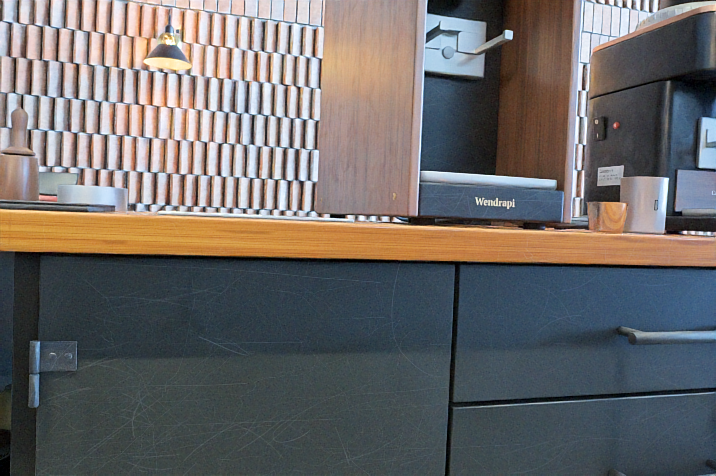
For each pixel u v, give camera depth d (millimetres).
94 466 475
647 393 639
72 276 465
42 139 3202
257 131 3510
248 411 508
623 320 615
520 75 778
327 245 501
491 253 546
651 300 624
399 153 657
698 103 894
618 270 611
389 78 695
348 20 871
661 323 629
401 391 548
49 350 461
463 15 805
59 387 465
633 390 623
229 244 478
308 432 524
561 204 681
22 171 701
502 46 823
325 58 999
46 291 460
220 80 3462
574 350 600
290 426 519
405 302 545
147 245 461
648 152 906
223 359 500
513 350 579
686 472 648
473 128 816
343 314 529
